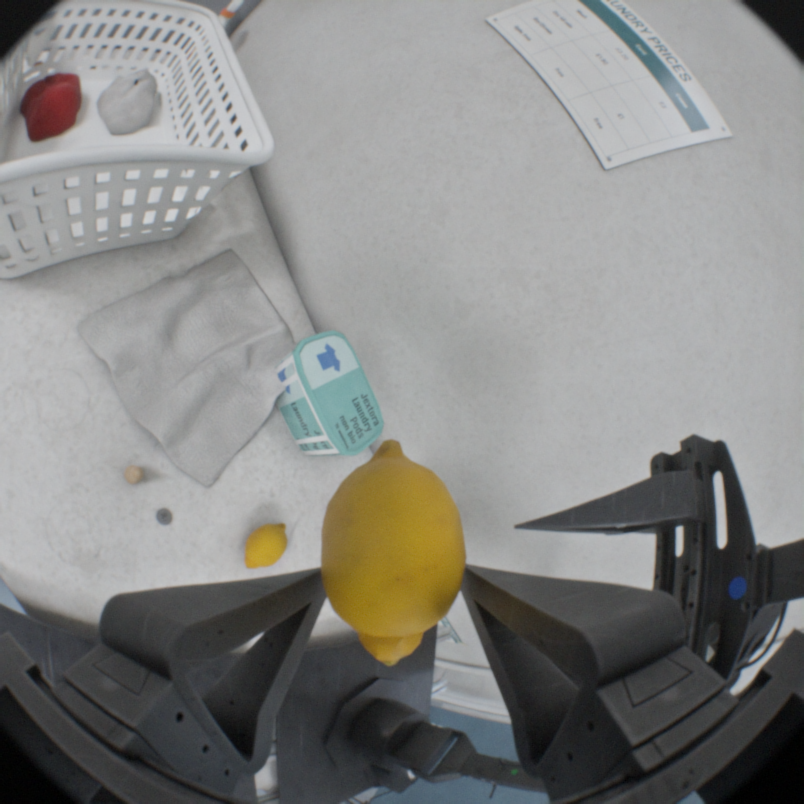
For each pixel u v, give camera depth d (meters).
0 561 0.081
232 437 0.360
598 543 0.410
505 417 0.423
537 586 0.057
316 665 0.309
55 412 0.185
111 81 0.176
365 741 0.258
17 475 0.132
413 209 0.373
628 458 0.346
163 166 0.179
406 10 0.217
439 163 0.329
